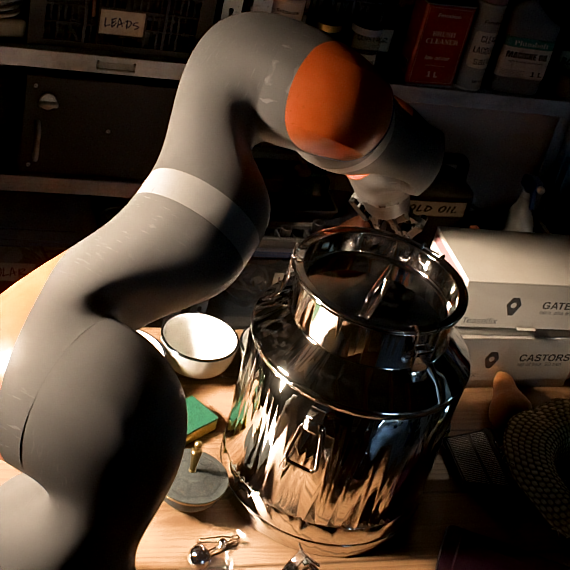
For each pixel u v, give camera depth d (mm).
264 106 1175
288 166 2709
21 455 1013
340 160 1288
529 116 2822
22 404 995
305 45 1167
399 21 2334
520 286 1724
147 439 1006
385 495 1415
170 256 1078
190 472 1449
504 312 1749
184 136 1139
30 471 1025
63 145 2124
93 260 1069
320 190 2636
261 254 2389
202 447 1579
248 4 2067
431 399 1351
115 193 2203
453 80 2252
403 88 2218
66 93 2063
